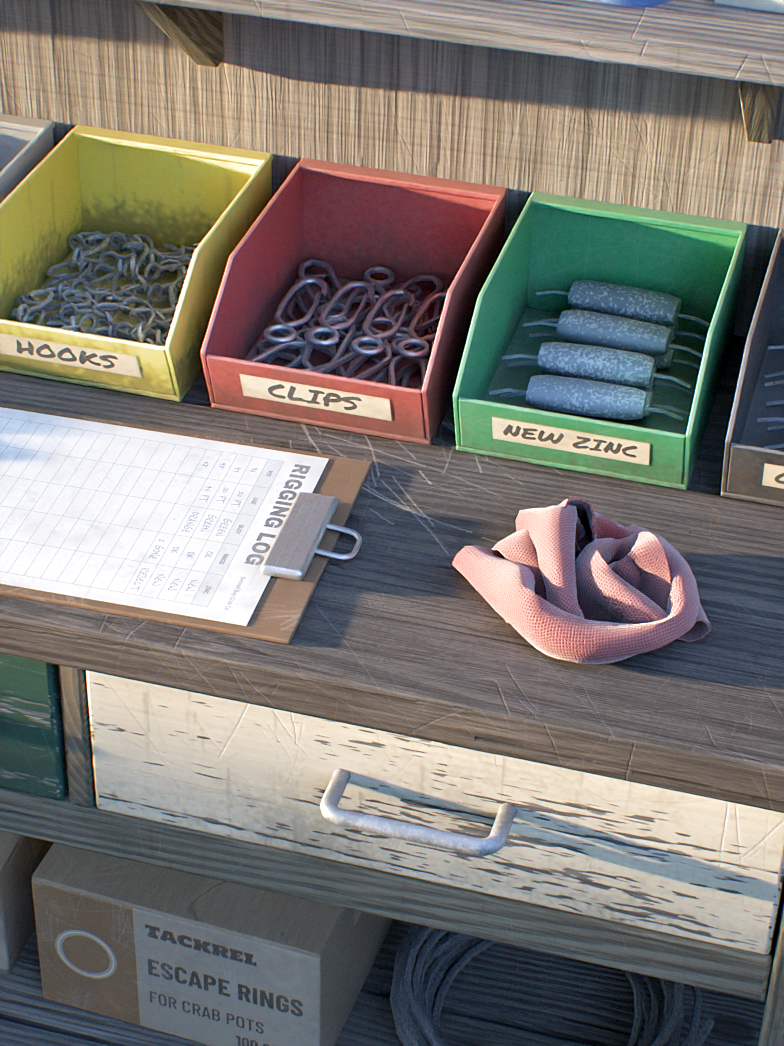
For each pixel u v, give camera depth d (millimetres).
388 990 2049
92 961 1974
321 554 1527
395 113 1778
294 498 1589
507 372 1742
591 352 1676
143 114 1845
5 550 1527
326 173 1801
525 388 1722
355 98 1781
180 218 1875
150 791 1575
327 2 1538
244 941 1889
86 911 1938
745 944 1495
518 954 2089
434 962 2059
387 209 1813
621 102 1717
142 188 1869
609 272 1788
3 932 2019
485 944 2076
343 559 1526
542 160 1765
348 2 1535
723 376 1754
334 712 1440
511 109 1747
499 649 1455
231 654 1444
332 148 1813
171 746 1543
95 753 1569
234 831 1574
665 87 1700
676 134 1720
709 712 1406
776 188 1722
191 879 1939
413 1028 1956
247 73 1796
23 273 1797
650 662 1448
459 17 1518
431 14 1522
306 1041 1936
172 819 1585
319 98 1790
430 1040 1944
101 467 1616
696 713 1405
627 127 1728
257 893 1926
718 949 1509
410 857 1539
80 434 1653
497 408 1600
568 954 1552
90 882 1933
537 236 1788
